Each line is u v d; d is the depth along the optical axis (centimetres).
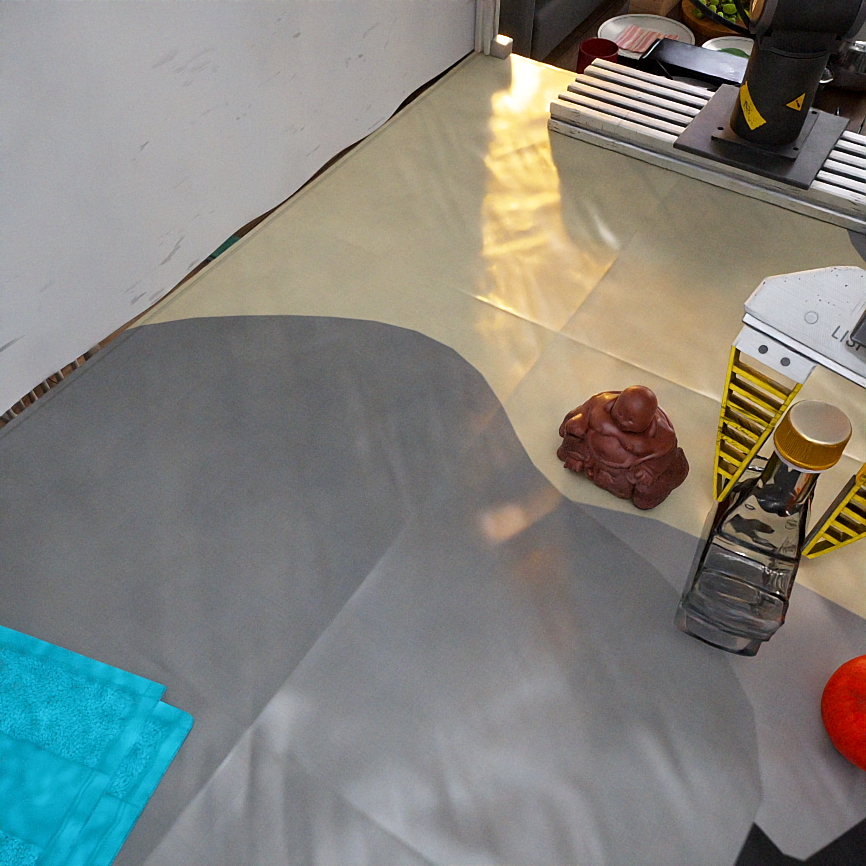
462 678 49.0
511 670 49.3
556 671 49.3
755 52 73.2
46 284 59.7
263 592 52.5
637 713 47.7
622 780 45.4
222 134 68.6
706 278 71.5
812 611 51.8
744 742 46.7
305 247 74.0
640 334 67.2
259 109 70.2
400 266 72.4
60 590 52.5
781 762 46.1
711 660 49.8
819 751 46.5
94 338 65.8
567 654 49.9
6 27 49.3
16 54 50.5
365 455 59.3
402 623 51.2
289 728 47.1
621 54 186.6
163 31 59.1
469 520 55.9
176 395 62.9
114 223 62.1
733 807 44.6
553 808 44.5
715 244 74.4
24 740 46.0
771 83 73.0
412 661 49.6
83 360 174.8
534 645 50.3
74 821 43.4
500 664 49.5
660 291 70.5
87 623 51.1
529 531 55.4
